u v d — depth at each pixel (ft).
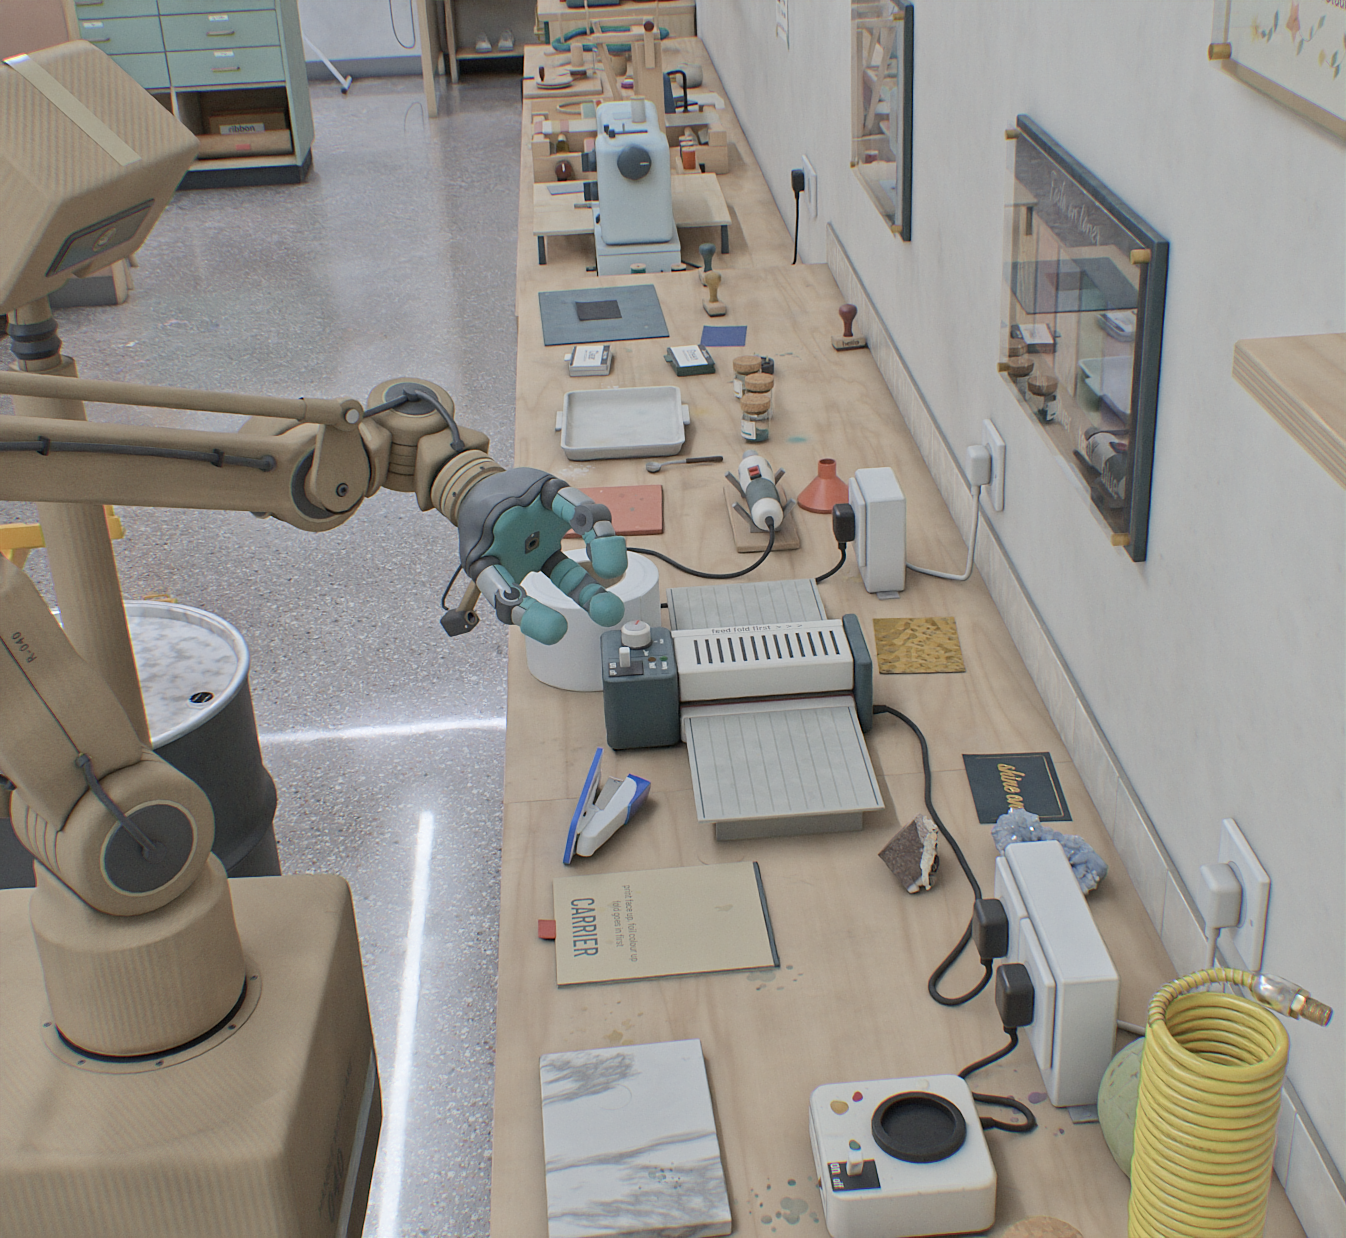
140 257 23.155
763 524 7.629
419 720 12.517
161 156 4.538
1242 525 4.459
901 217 8.605
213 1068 4.720
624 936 5.401
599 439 8.928
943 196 7.798
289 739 12.364
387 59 33.087
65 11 19.934
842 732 6.167
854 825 5.855
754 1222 4.406
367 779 11.870
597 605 4.674
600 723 6.534
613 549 4.536
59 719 4.375
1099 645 5.830
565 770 6.263
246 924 5.269
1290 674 4.214
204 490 4.461
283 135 26.154
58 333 20.515
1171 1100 3.527
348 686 12.985
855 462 8.569
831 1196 4.268
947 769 6.167
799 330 10.306
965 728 6.398
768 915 5.464
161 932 4.629
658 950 5.335
